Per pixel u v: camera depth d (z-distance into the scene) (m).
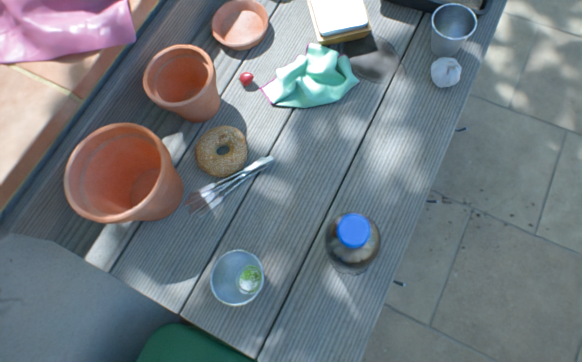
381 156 0.640
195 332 0.887
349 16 0.714
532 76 1.618
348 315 0.560
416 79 0.684
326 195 0.624
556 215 1.418
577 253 1.372
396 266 0.578
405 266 1.395
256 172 0.637
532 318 1.308
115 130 0.558
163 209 0.586
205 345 0.866
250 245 0.605
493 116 1.569
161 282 0.595
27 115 0.551
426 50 0.703
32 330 0.715
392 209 0.608
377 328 1.331
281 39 0.735
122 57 0.648
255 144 0.663
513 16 1.731
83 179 0.552
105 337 0.960
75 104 0.575
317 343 0.550
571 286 1.334
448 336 1.311
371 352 1.307
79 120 0.600
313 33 0.734
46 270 0.686
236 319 0.569
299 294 0.575
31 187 0.567
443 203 1.463
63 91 0.565
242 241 0.608
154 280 0.597
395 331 1.324
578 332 1.285
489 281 1.358
